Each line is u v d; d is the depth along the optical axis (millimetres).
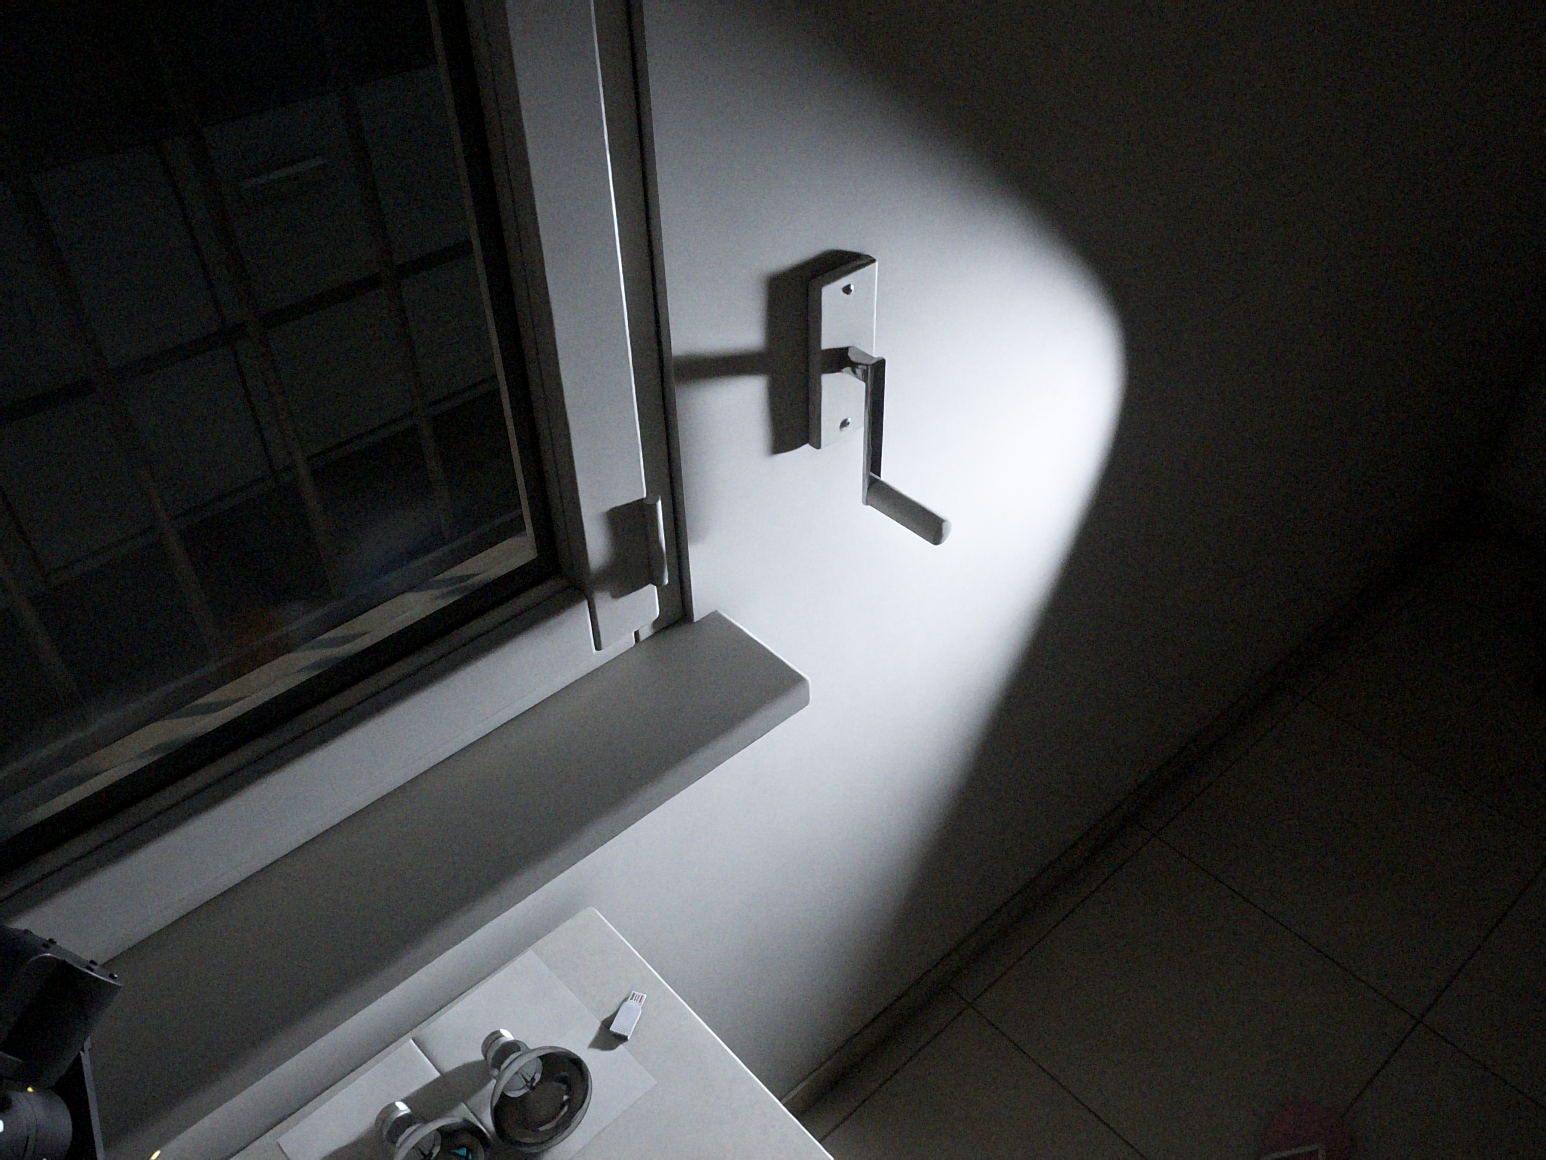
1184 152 1235
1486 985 1886
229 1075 784
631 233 840
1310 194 1463
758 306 940
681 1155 969
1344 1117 1743
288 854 903
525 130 724
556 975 1086
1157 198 1243
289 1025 804
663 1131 983
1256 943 1948
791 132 878
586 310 817
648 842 1187
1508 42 1635
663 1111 995
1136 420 1443
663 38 771
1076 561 1516
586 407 857
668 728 983
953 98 973
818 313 969
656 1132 982
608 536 933
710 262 886
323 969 833
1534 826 2098
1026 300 1175
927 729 1465
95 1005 605
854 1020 1745
